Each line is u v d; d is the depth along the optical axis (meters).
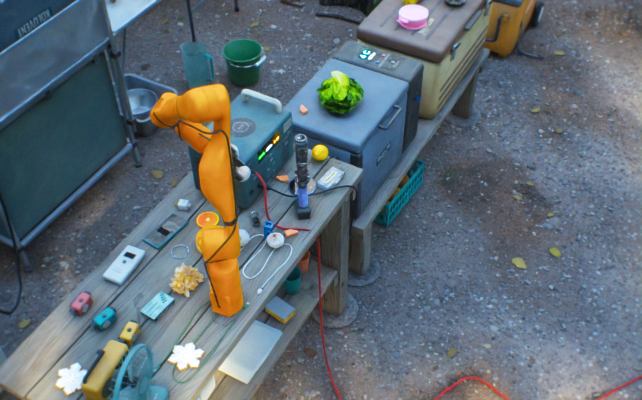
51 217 3.504
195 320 2.323
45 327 2.313
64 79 3.253
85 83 3.426
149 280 2.434
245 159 2.500
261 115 2.655
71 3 3.181
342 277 3.104
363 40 3.453
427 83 3.426
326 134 2.885
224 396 2.663
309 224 2.592
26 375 2.197
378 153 3.069
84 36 3.262
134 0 3.618
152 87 4.262
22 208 3.353
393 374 3.093
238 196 2.594
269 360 2.762
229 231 2.099
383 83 3.095
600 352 3.152
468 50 3.674
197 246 2.507
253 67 4.343
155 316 2.310
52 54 3.134
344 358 3.149
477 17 3.505
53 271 3.493
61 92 3.310
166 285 2.419
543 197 3.772
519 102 4.306
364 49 3.262
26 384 2.176
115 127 3.731
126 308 2.358
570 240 3.578
